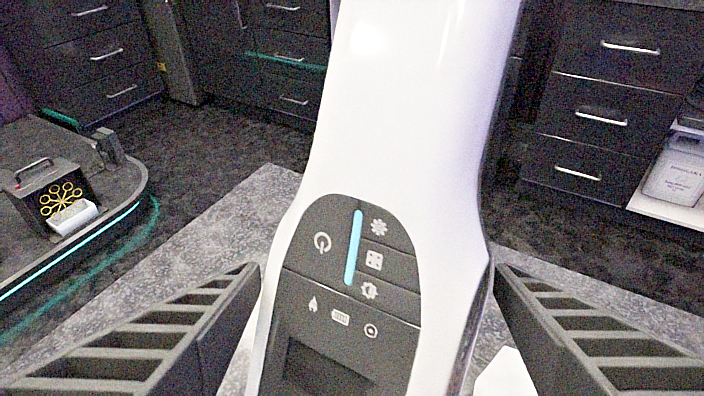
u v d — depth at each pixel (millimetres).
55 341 476
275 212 656
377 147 99
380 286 104
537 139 1595
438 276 98
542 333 89
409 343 101
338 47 104
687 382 74
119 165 1826
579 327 93
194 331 86
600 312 93
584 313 93
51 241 1450
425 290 98
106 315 505
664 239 1610
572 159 1568
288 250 117
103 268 1511
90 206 1525
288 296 119
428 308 99
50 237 1466
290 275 118
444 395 104
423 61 92
